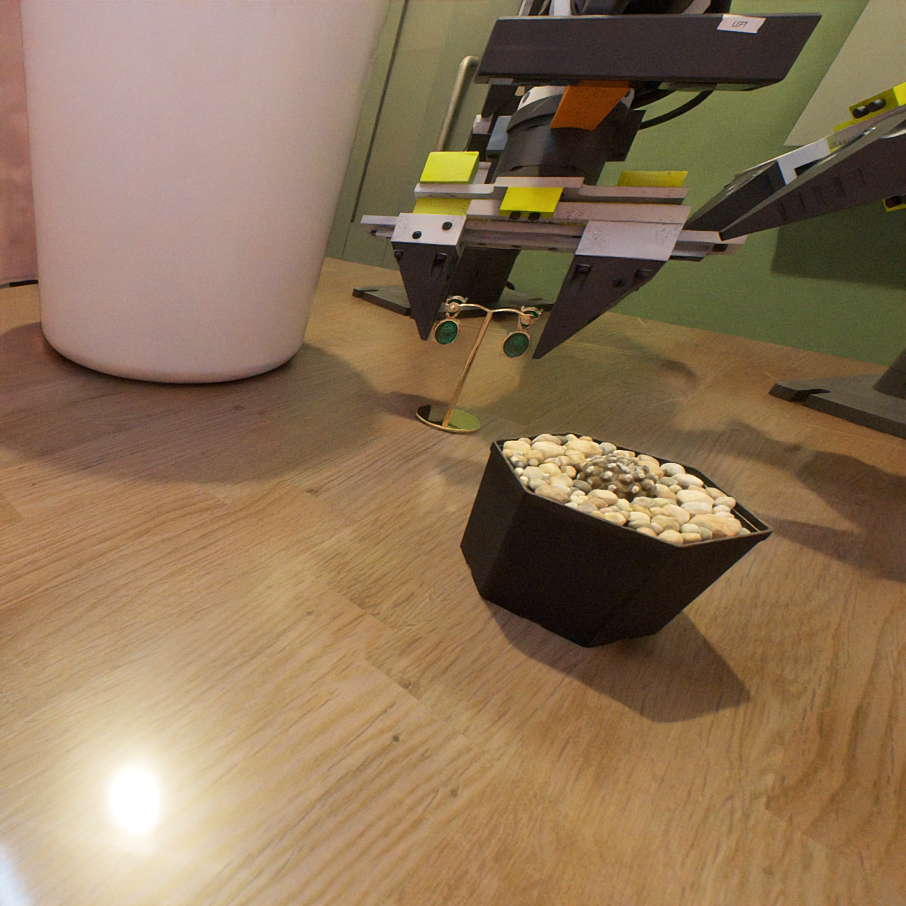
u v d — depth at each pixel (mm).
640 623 224
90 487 327
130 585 256
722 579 264
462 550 279
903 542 290
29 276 789
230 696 206
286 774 181
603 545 207
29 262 778
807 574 268
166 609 243
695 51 255
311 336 580
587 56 272
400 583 259
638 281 321
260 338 441
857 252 836
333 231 1544
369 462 356
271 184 372
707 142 925
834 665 221
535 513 220
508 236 363
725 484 337
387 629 235
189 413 416
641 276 317
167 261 396
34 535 287
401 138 2621
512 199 341
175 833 165
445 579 262
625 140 326
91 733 193
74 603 246
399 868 158
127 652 223
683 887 155
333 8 327
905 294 813
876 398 429
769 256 906
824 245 859
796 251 883
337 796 175
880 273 825
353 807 172
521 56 283
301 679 213
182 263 395
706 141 926
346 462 356
